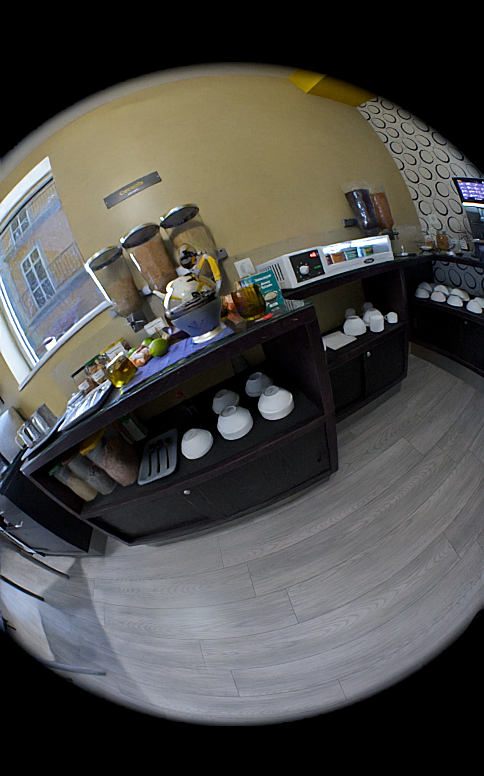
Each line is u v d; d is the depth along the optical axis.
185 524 0.825
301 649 0.285
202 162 0.520
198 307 0.439
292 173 0.601
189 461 0.691
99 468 0.695
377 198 0.572
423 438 0.779
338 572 0.533
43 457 0.463
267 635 0.391
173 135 0.373
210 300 0.449
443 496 0.496
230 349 0.444
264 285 0.490
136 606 0.596
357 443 1.005
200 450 0.686
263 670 0.225
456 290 0.645
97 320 0.810
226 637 0.416
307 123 0.344
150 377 0.483
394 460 0.801
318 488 0.912
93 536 0.969
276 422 0.675
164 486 0.636
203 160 0.513
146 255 0.603
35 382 0.837
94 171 0.384
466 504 0.374
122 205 0.562
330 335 0.994
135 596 0.657
